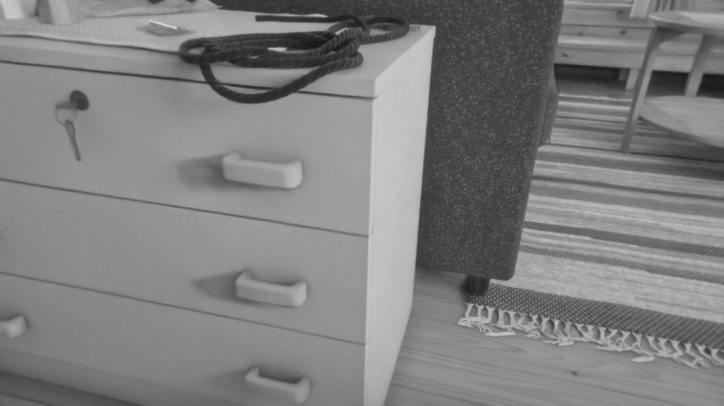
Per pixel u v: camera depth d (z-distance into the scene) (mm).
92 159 594
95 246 654
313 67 505
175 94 529
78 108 566
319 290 592
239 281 585
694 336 1008
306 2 872
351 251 557
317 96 490
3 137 614
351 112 488
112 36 606
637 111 1852
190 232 604
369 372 661
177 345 696
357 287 576
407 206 798
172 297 659
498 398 859
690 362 953
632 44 2830
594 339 1000
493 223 959
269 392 648
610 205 1527
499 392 870
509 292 1117
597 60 2852
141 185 593
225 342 669
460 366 922
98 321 716
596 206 1518
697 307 1092
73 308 717
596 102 2608
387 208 628
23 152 617
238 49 479
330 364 638
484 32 821
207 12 861
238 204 569
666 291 1140
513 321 1035
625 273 1200
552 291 1126
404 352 949
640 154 1932
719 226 1427
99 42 568
